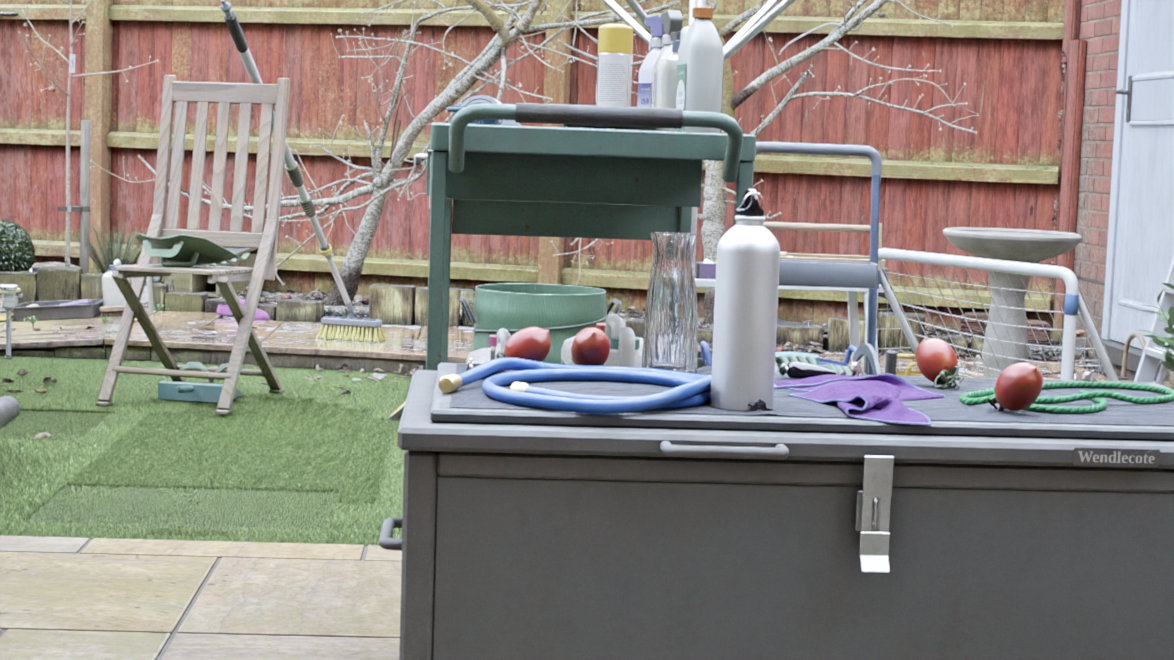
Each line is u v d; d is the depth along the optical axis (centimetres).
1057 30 811.5
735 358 230.7
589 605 224.8
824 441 223.0
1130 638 229.4
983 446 224.2
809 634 226.8
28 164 945.6
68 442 526.3
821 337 781.8
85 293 844.8
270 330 760.2
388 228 896.6
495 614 224.2
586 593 224.6
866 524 223.1
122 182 931.6
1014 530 227.0
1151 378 620.4
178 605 345.7
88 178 865.0
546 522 223.4
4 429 542.3
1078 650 229.2
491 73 875.9
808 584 226.2
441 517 222.5
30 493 446.4
